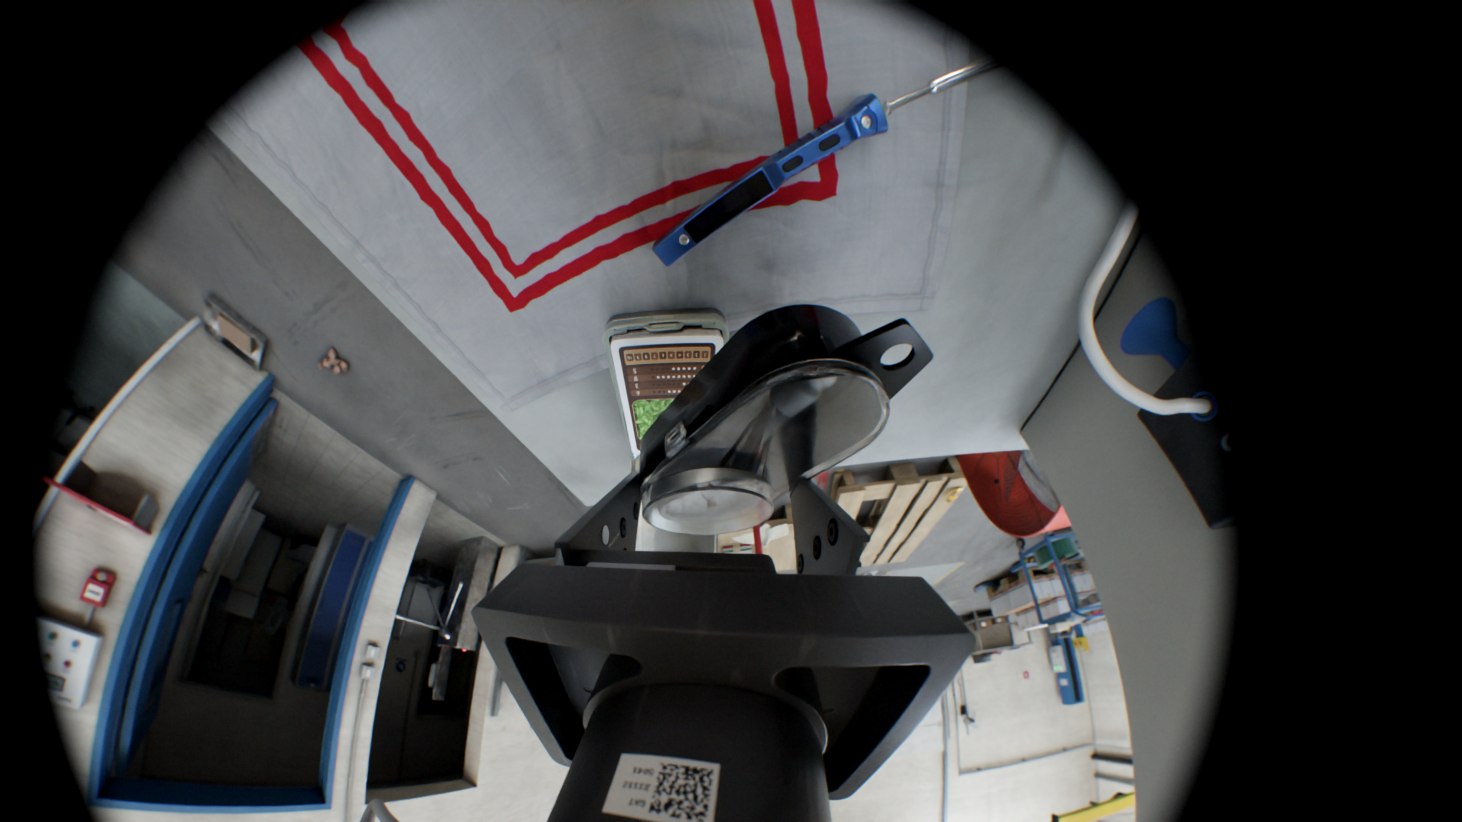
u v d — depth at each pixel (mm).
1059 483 109
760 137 57
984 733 3409
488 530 2397
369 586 1366
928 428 176
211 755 974
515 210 89
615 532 110
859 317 121
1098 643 2246
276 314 570
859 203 69
